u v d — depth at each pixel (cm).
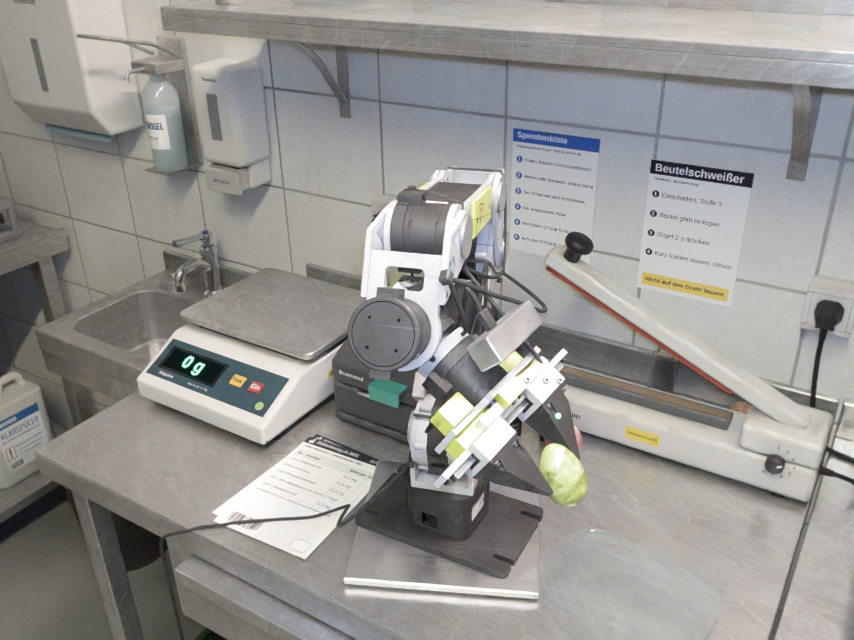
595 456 115.2
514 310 71.9
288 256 170.2
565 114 124.1
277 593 97.8
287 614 96.8
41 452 118.3
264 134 156.6
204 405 120.5
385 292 65.0
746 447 105.3
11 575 219.0
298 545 99.7
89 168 195.0
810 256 113.3
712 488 108.5
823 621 88.3
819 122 105.7
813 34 84.1
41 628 202.6
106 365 154.0
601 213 127.7
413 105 138.2
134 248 198.5
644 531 101.3
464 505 94.6
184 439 120.6
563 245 133.3
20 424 222.0
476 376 71.4
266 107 156.4
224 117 150.4
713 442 107.8
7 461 221.2
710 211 117.9
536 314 72.7
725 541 99.5
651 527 102.0
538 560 95.5
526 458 70.5
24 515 240.7
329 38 105.3
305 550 98.9
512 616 89.6
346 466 113.6
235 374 122.4
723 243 118.8
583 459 114.6
